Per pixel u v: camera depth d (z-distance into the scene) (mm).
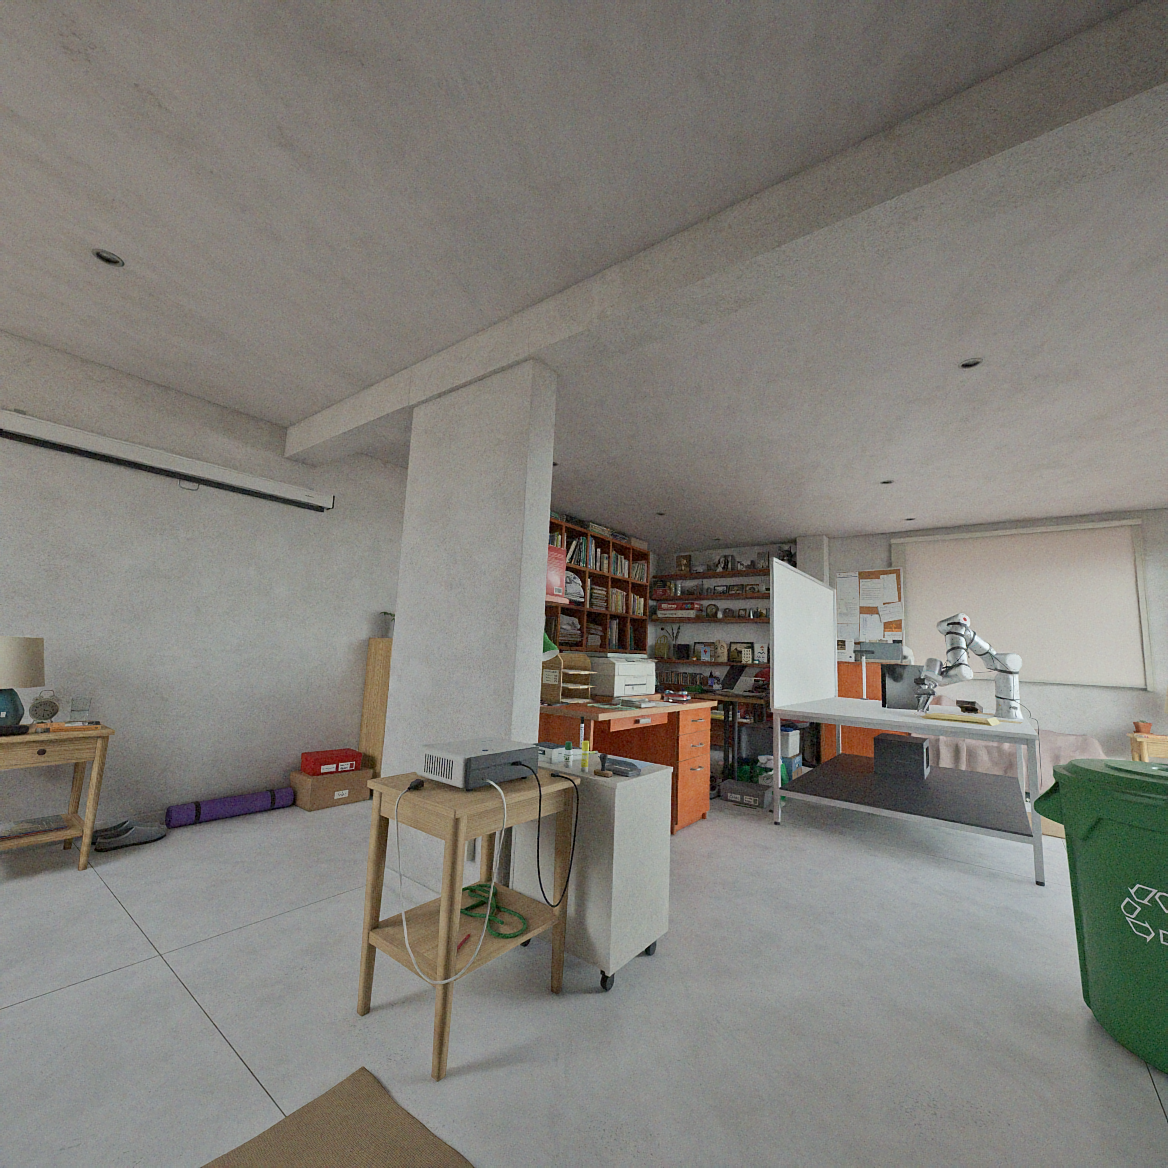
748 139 1394
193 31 1202
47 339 2516
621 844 1647
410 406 2587
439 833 1352
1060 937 2066
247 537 3234
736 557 6501
